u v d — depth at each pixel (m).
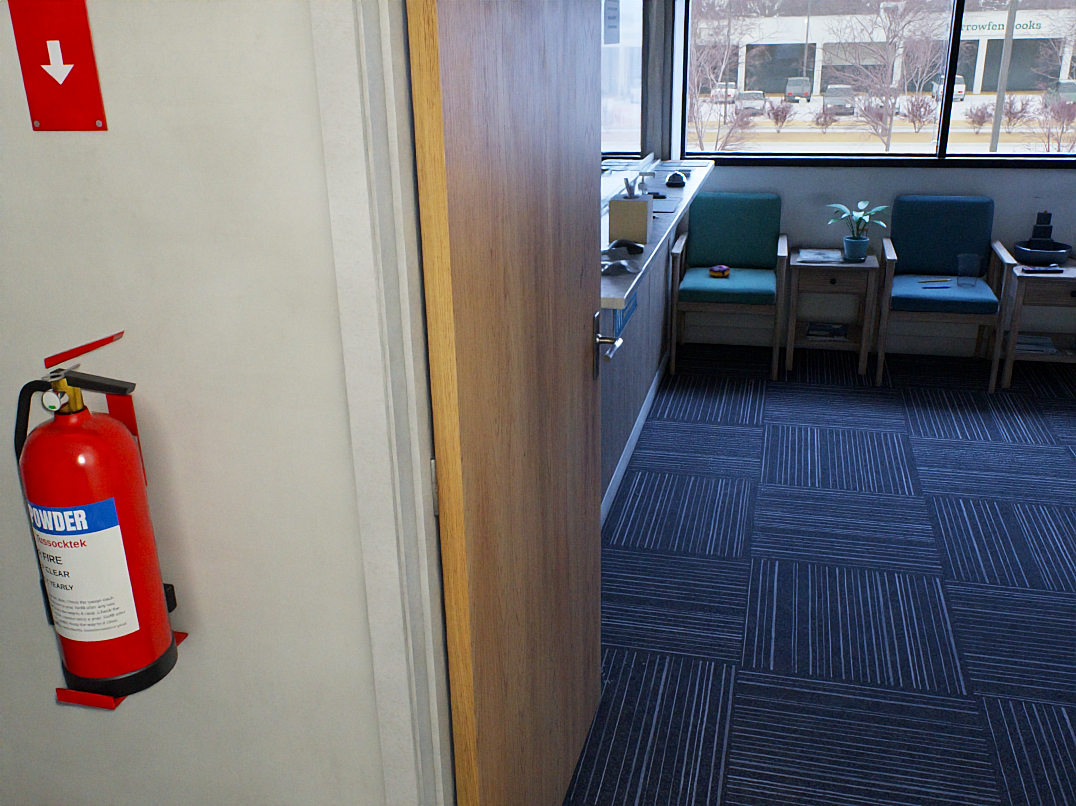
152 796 1.650
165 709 1.569
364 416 1.272
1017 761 2.366
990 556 3.272
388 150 1.200
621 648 2.837
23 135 1.267
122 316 1.327
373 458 1.291
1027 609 2.973
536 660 1.925
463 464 1.425
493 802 1.715
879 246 5.135
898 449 4.108
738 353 5.362
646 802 2.270
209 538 1.424
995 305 4.545
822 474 3.898
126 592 1.318
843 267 4.807
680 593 3.104
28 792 1.728
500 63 1.441
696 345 5.514
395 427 1.282
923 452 4.073
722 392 4.797
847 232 5.150
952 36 4.726
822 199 5.124
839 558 3.283
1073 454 4.018
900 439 4.205
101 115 1.225
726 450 4.141
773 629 2.907
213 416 1.346
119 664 1.342
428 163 1.272
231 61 1.161
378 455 1.287
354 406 1.270
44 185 1.285
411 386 1.307
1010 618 2.931
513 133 1.525
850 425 4.365
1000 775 2.324
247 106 1.176
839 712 2.550
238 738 1.551
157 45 1.178
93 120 1.231
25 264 1.337
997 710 2.542
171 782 1.626
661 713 2.564
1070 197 4.830
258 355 1.294
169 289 1.293
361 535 1.339
